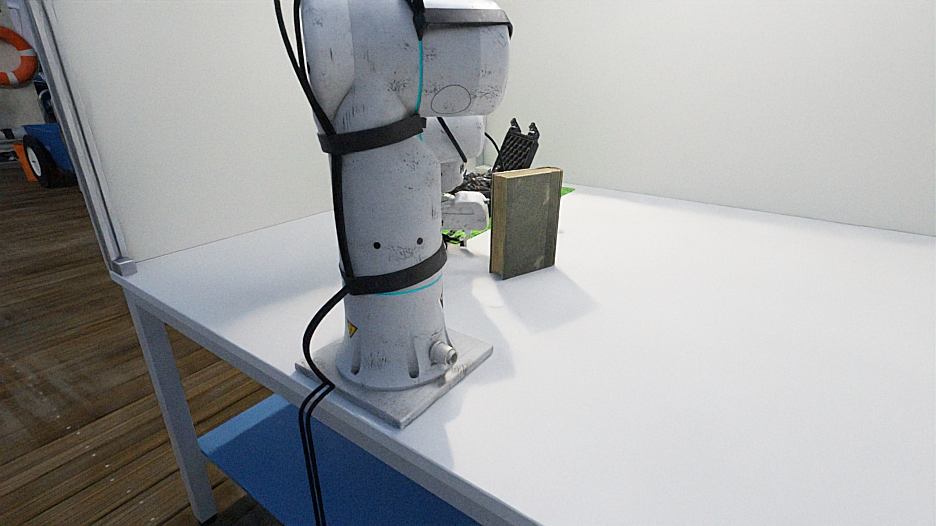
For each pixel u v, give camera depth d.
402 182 0.466
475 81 0.458
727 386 0.576
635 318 0.735
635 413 0.527
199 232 1.012
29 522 1.150
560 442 0.483
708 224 1.217
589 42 1.476
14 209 3.718
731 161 1.351
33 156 4.313
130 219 0.898
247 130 1.048
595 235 1.120
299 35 0.412
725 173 1.370
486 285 0.844
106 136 0.836
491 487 0.429
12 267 2.632
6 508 1.185
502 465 0.454
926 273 0.925
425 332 0.547
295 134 1.151
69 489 1.241
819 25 1.149
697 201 1.438
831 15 1.130
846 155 1.197
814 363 0.625
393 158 0.455
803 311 0.765
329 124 0.438
